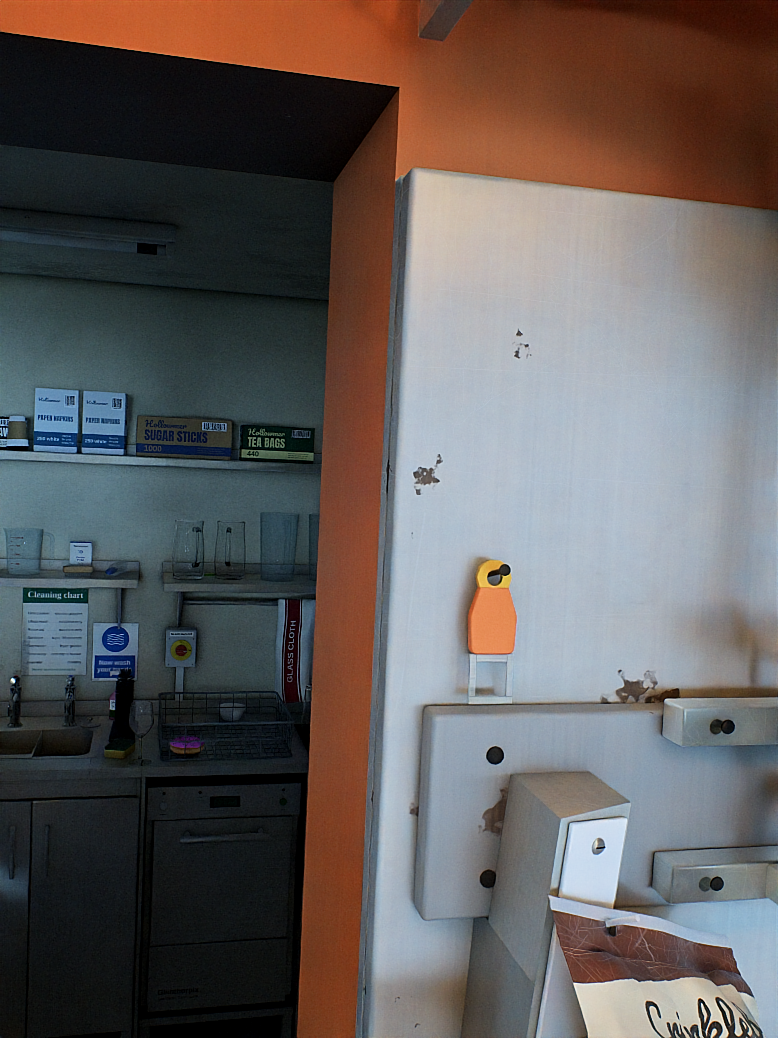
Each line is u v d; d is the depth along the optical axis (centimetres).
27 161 196.8
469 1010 54.2
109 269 313.0
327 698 69.2
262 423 351.5
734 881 53.6
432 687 53.3
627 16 56.7
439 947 54.4
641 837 54.5
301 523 357.3
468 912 52.4
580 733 53.2
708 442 56.1
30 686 339.5
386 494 54.1
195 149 66.9
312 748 74.6
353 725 60.5
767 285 56.2
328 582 70.3
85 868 289.4
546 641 54.6
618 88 56.9
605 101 56.8
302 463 333.9
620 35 56.7
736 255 55.6
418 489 52.3
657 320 54.8
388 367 54.5
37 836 285.6
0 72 54.6
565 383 53.8
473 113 55.0
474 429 52.8
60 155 191.6
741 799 55.8
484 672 53.9
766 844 56.4
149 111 59.8
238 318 347.0
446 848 51.9
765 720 53.3
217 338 345.8
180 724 297.4
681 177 58.2
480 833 52.3
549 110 56.0
